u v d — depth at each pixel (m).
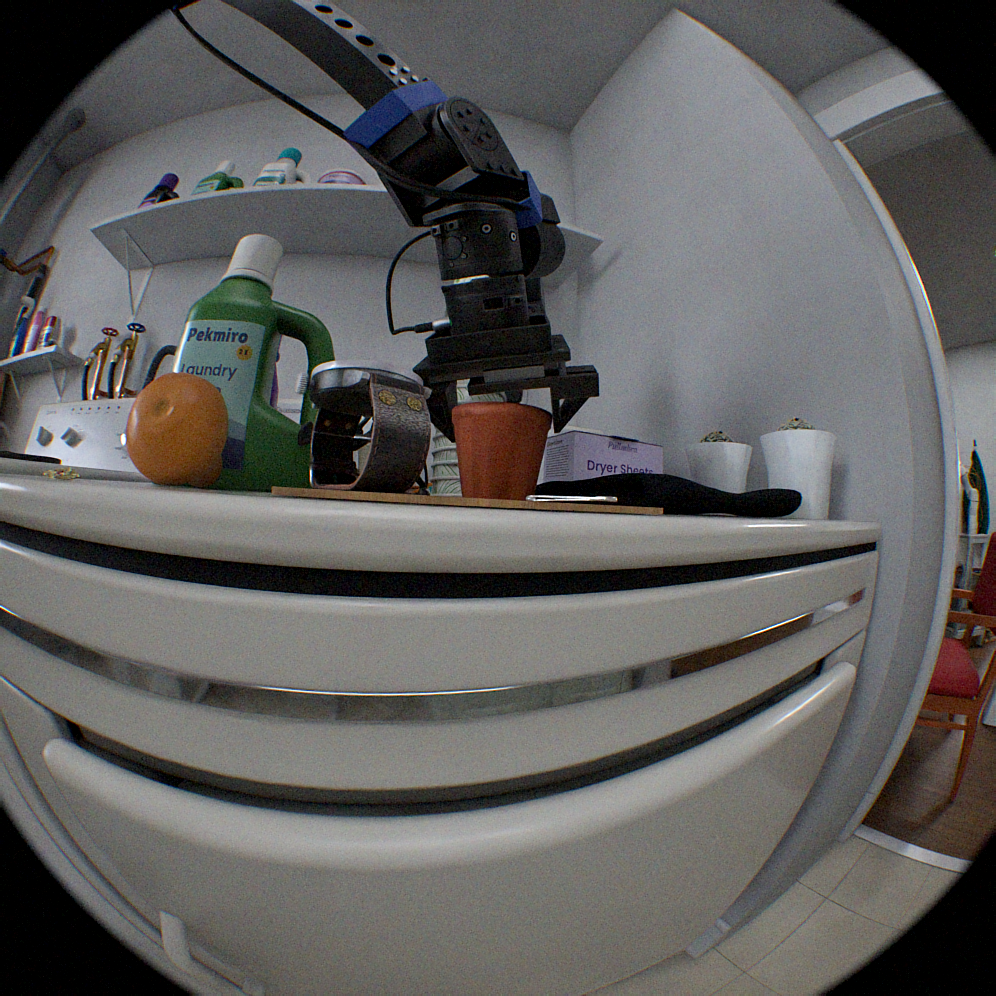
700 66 0.356
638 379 0.758
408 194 0.213
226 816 0.071
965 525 1.395
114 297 0.558
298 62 0.497
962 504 1.427
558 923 0.101
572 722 0.131
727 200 0.453
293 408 0.597
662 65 0.463
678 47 0.375
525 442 0.263
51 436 0.366
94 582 0.073
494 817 0.106
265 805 0.107
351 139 0.156
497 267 0.206
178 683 0.082
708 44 0.288
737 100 0.327
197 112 0.510
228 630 0.093
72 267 0.440
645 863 0.115
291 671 0.099
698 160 0.489
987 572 0.466
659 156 0.599
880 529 0.245
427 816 0.105
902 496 0.250
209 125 0.566
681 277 0.607
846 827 0.382
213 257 0.679
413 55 0.610
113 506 0.076
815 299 0.344
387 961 0.070
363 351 0.837
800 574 0.185
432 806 0.137
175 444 0.138
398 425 0.136
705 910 0.157
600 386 0.907
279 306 0.283
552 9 0.398
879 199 0.404
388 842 0.087
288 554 0.099
